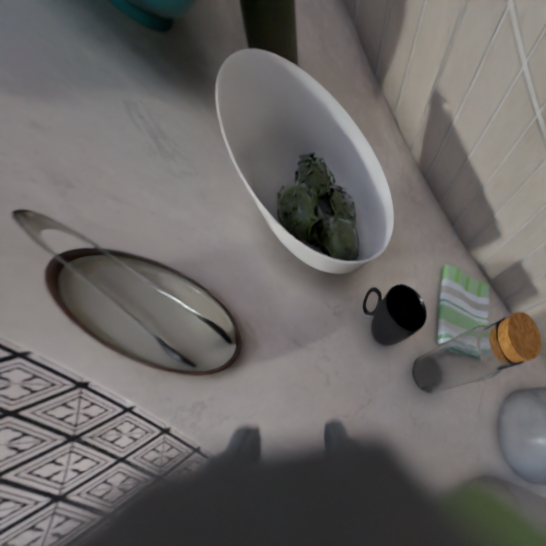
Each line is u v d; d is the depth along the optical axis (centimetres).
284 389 32.4
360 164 35.5
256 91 29.3
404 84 48.0
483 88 42.7
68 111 28.6
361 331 39.8
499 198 48.5
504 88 41.6
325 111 32.8
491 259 56.1
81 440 85.9
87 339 25.3
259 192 31.0
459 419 47.3
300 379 33.6
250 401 30.2
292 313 34.7
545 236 48.4
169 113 32.4
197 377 28.2
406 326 39.2
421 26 43.7
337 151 35.2
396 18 45.1
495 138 44.5
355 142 34.4
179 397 27.1
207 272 30.6
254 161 30.6
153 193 30.0
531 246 50.5
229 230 32.8
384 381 40.3
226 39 37.3
